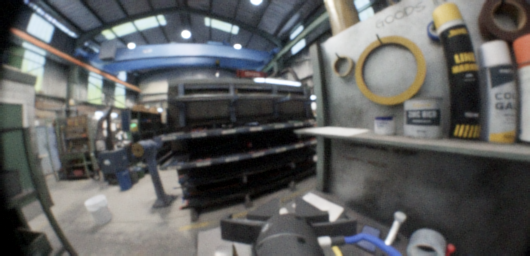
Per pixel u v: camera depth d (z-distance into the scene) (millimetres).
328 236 89
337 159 550
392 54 279
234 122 1898
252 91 2113
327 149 592
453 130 114
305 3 3971
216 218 1294
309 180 2258
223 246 232
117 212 845
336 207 465
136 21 2974
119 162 1619
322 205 498
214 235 340
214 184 1830
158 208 1245
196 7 4099
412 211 235
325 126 575
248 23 5594
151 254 561
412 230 217
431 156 207
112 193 1168
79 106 1988
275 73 5979
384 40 279
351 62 403
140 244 603
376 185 371
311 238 65
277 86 2358
